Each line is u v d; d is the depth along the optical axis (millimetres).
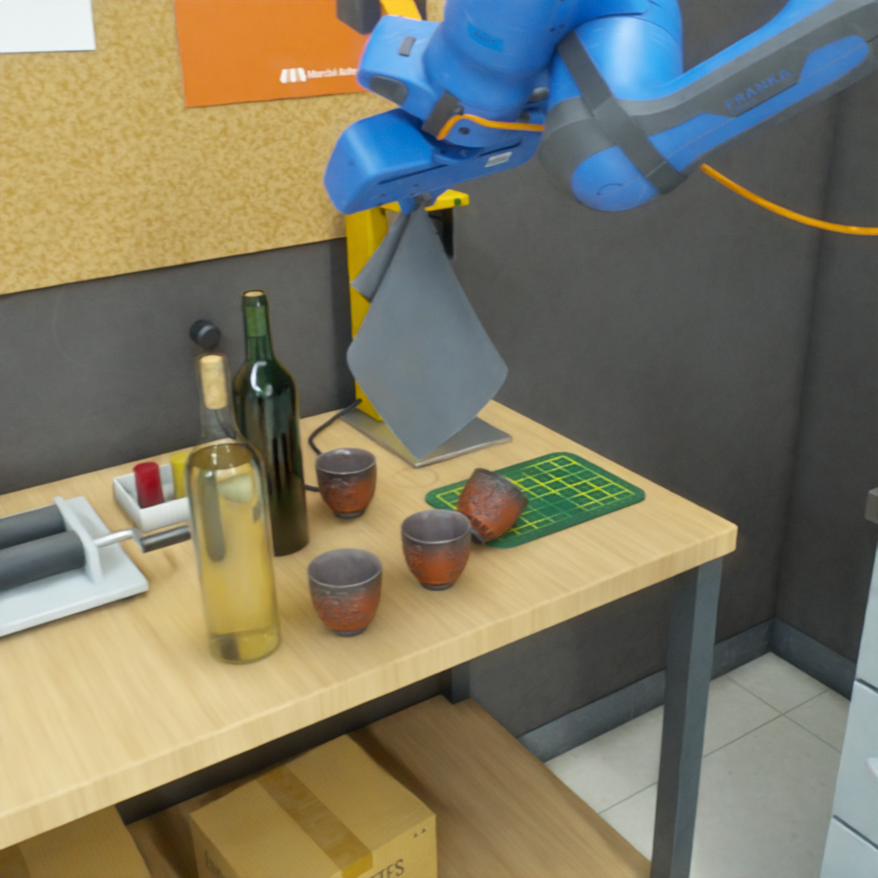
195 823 1424
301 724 973
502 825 1619
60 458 1404
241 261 1452
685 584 1270
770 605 2453
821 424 2225
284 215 1455
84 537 1124
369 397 1021
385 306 988
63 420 1389
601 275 1822
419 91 796
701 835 1984
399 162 837
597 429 1943
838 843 1530
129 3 1254
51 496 1357
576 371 1866
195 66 1319
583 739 2227
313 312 1540
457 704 1894
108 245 1337
